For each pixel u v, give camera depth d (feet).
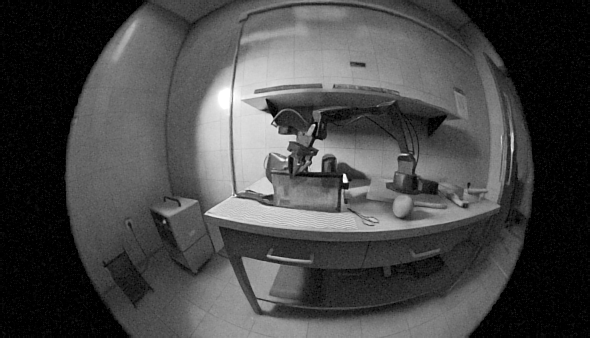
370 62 2.337
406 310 1.541
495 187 1.533
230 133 3.238
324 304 1.842
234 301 2.208
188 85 3.119
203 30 2.533
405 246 1.126
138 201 2.554
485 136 1.779
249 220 1.297
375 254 1.195
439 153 2.478
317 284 2.313
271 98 2.265
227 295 2.333
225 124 3.208
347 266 1.274
